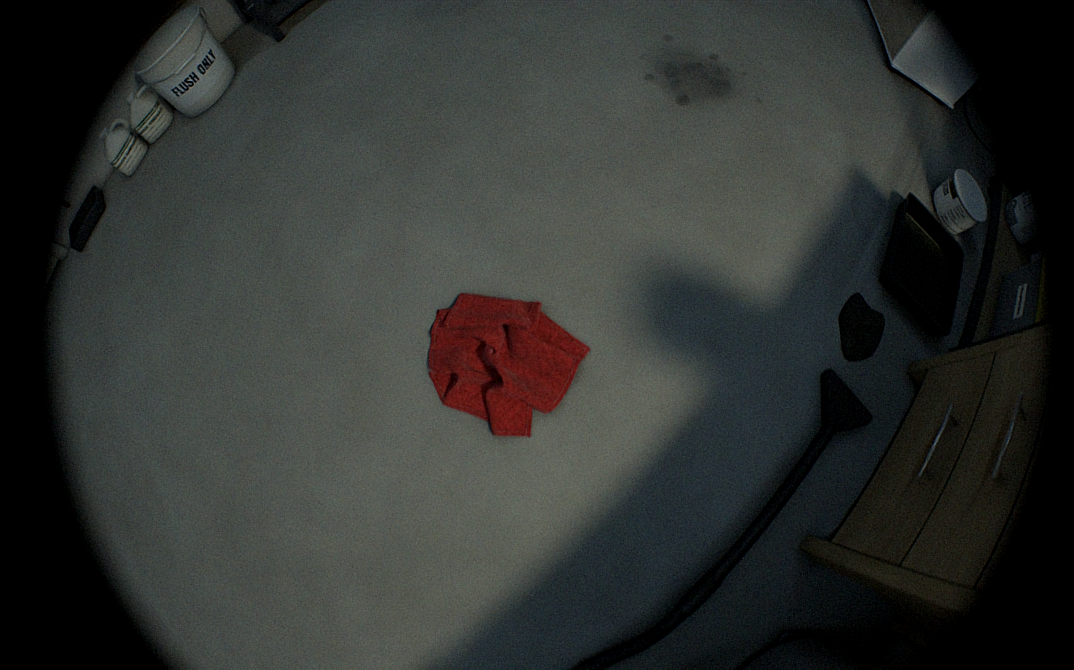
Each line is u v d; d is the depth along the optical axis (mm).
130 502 898
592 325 986
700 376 966
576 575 894
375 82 1114
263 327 991
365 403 960
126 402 955
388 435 948
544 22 1148
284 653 839
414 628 868
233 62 1174
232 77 1148
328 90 1116
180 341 987
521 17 1154
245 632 845
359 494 924
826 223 1030
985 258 962
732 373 966
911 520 596
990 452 483
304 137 1086
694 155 1060
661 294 997
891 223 1034
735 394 958
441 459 939
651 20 1153
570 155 1058
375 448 943
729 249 1015
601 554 902
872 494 776
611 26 1145
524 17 1153
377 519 915
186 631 827
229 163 1083
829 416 908
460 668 849
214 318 997
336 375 970
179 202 1067
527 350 938
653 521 913
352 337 985
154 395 960
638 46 1129
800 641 767
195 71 949
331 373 971
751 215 1031
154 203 1073
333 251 1022
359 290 1004
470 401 955
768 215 1032
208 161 1089
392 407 958
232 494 917
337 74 1127
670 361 972
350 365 974
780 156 1064
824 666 607
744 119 1083
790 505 911
